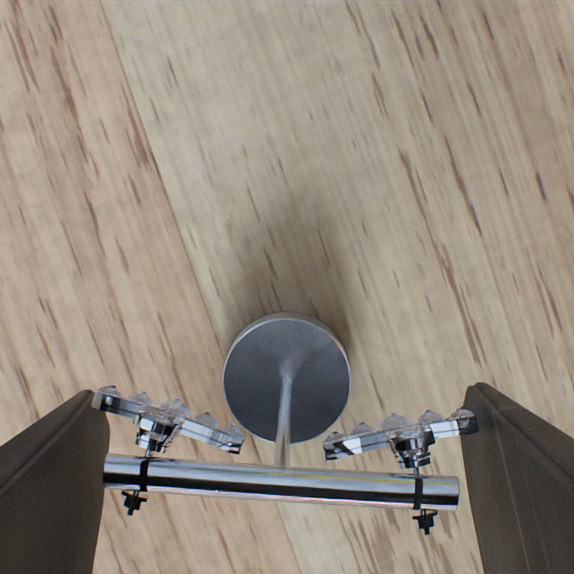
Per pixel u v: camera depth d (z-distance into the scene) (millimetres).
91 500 138
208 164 185
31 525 108
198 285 188
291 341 180
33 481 109
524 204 185
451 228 185
